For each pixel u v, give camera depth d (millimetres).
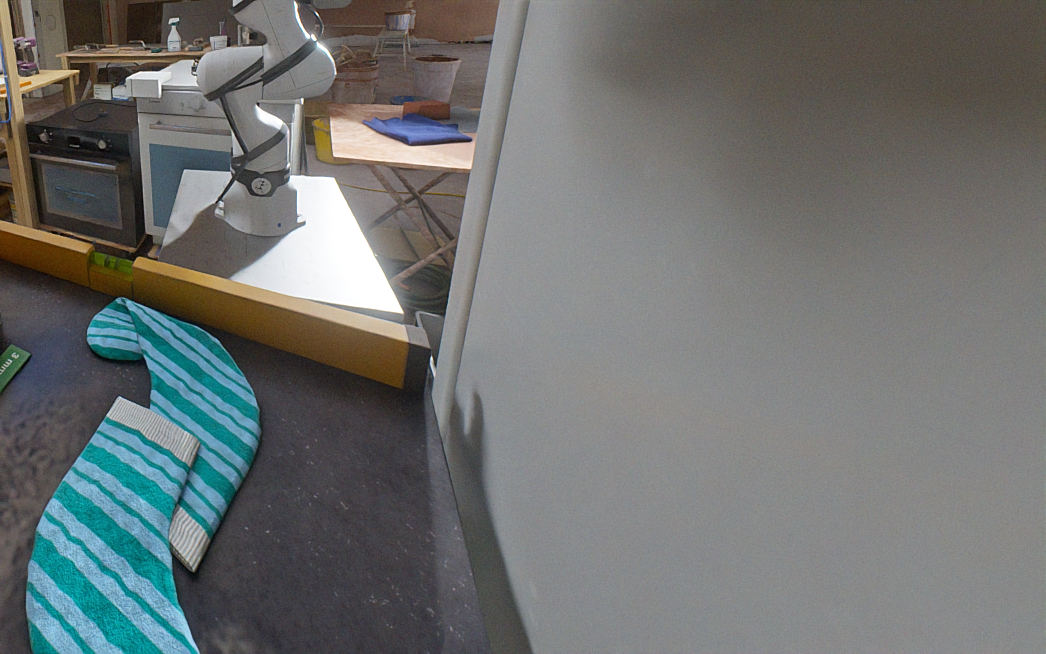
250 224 819
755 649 114
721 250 131
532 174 251
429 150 1253
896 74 93
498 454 272
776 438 113
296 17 721
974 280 81
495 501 272
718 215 133
